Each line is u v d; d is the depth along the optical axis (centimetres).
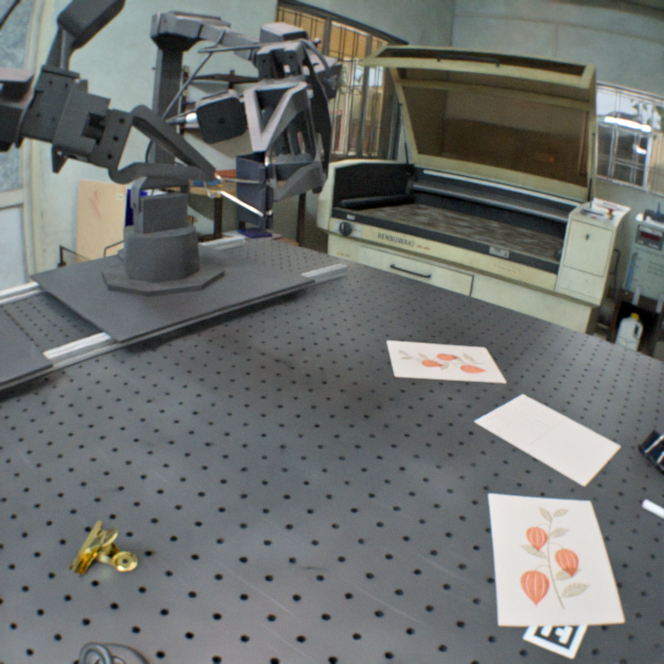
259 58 36.8
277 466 43.6
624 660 23.6
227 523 36.2
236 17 244.6
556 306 236.4
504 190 325.4
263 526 36.4
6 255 204.7
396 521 38.1
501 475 44.1
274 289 79.6
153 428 46.6
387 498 40.7
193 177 32.2
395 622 28.6
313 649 26.2
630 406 57.5
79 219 210.0
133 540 32.9
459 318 82.1
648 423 53.5
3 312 62.4
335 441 47.9
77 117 22.0
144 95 220.6
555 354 71.5
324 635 27.3
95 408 48.3
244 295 76.0
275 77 38.6
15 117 24.7
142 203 73.0
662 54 321.3
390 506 39.7
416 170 362.4
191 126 252.3
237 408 51.8
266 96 37.8
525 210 310.7
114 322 62.7
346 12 314.9
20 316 67.9
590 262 212.0
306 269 100.6
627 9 324.3
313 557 33.9
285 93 36.0
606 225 201.9
